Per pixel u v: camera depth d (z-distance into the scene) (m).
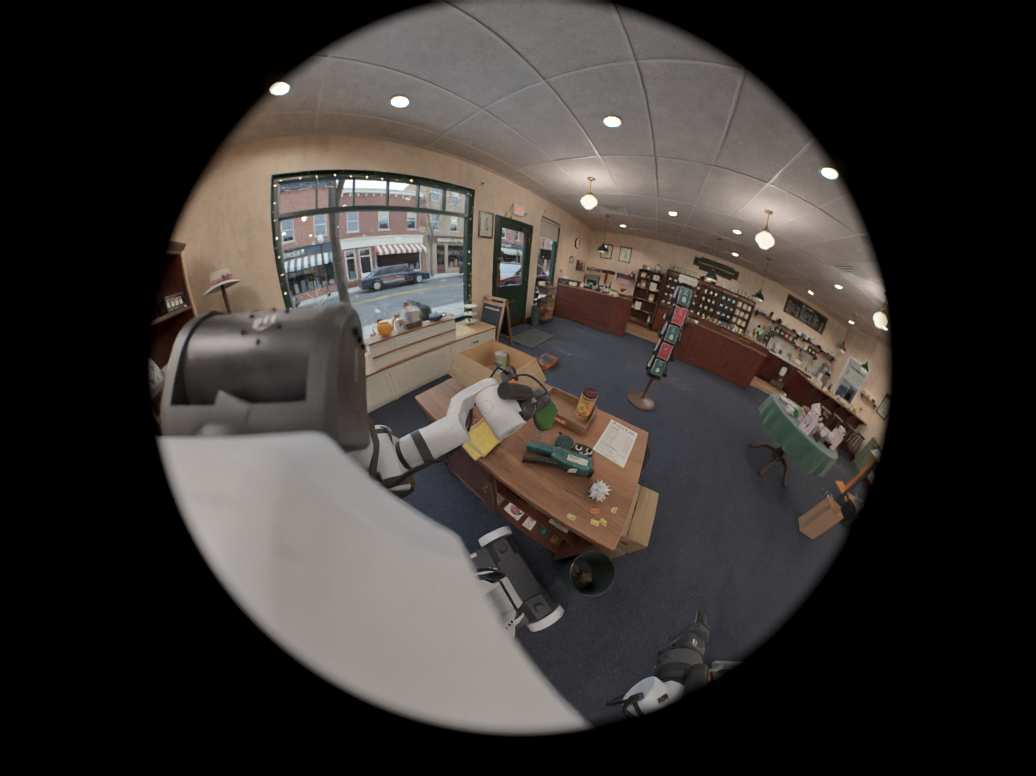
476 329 2.573
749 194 0.694
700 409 2.009
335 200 1.683
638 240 4.634
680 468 1.280
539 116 0.827
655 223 2.966
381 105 0.434
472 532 0.898
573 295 4.588
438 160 1.413
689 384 2.575
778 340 2.650
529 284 3.883
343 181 1.576
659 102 0.363
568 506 0.465
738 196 0.841
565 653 0.281
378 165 1.006
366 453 0.172
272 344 0.054
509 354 0.996
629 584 0.583
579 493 0.502
